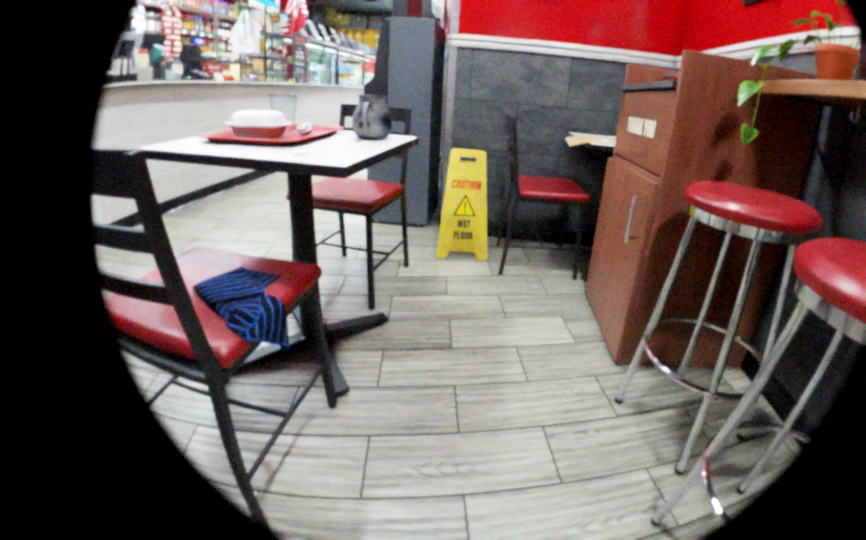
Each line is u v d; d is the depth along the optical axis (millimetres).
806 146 1038
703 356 1256
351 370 1139
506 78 2130
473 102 2174
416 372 1166
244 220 2267
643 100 1284
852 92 624
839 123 931
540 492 796
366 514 700
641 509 748
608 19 2021
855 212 856
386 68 2189
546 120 2188
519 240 2369
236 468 549
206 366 504
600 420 1024
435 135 2483
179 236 1916
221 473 703
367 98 1098
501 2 2018
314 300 865
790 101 1004
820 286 420
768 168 1063
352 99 5358
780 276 1145
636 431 986
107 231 403
